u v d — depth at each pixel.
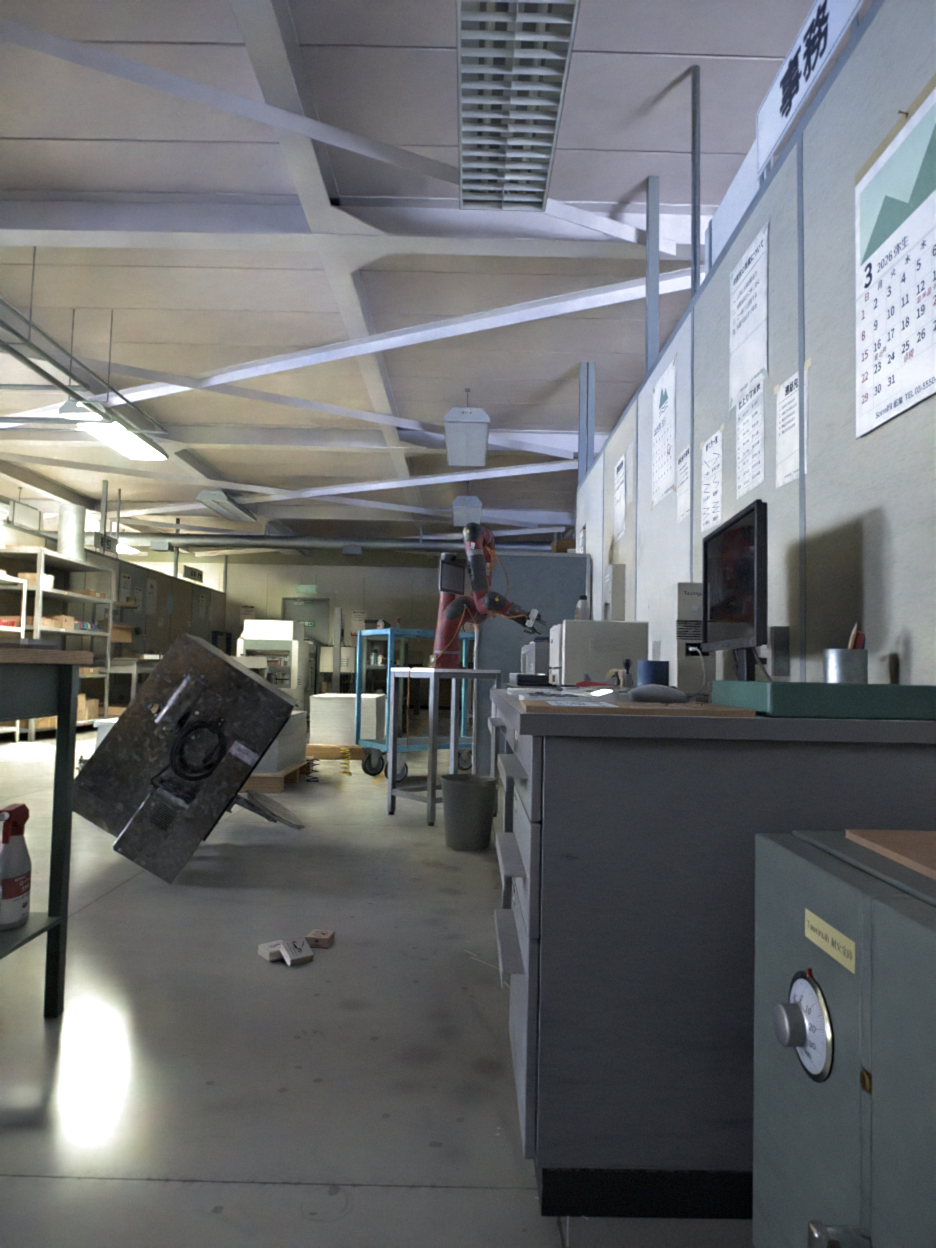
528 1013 1.092
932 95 1.307
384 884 2.723
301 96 3.069
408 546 11.515
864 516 1.522
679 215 3.808
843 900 0.768
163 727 2.705
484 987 1.856
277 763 4.675
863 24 1.556
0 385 4.953
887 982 0.684
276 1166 1.169
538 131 2.762
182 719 2.740
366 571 14.659
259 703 2.860
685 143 3.309
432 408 6.784
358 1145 1.227
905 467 1.381
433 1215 1.071
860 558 1.535
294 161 3.195
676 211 3.786
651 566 3.304
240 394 5.786
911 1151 0.639
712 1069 1.085
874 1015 0.704
